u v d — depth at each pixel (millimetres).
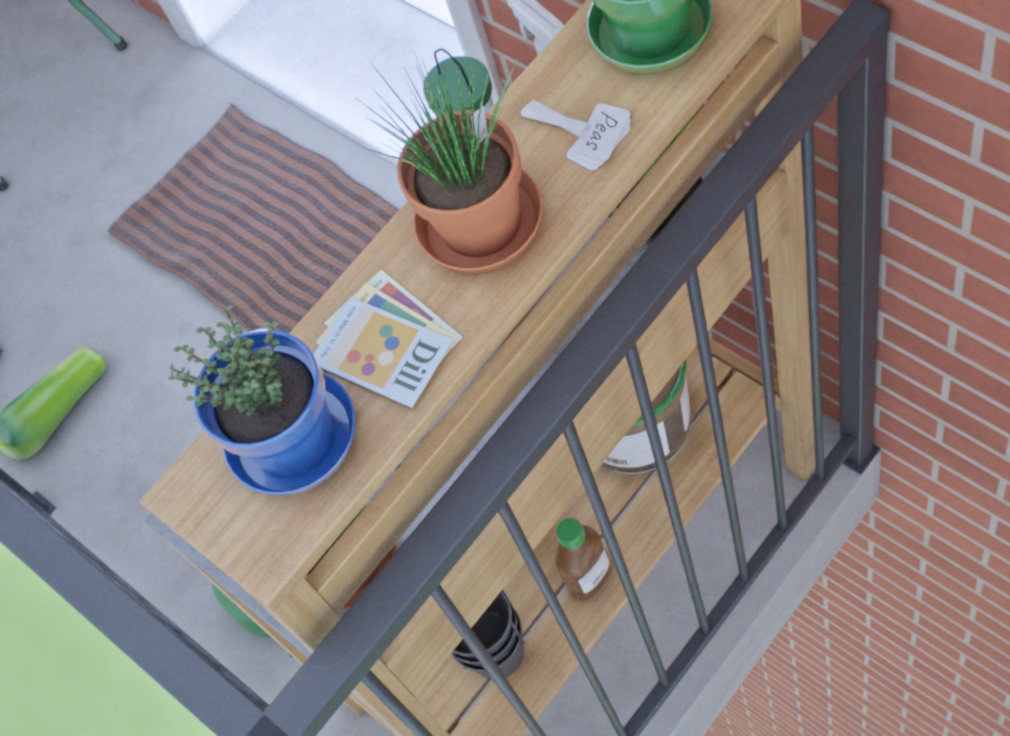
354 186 2962
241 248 2954
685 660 2294
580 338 1439
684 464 2251
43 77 3294
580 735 2376
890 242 1937
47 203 3121
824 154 1875
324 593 1348
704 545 2481
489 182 1326
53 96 3261
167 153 3118
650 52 1450
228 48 3212
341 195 2963
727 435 2259
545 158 1435
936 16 1518
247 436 1255
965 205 1753
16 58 3339
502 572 1654
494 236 1362
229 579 1732
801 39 1558
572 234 1389
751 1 1473
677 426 2192
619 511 2240
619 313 1444
